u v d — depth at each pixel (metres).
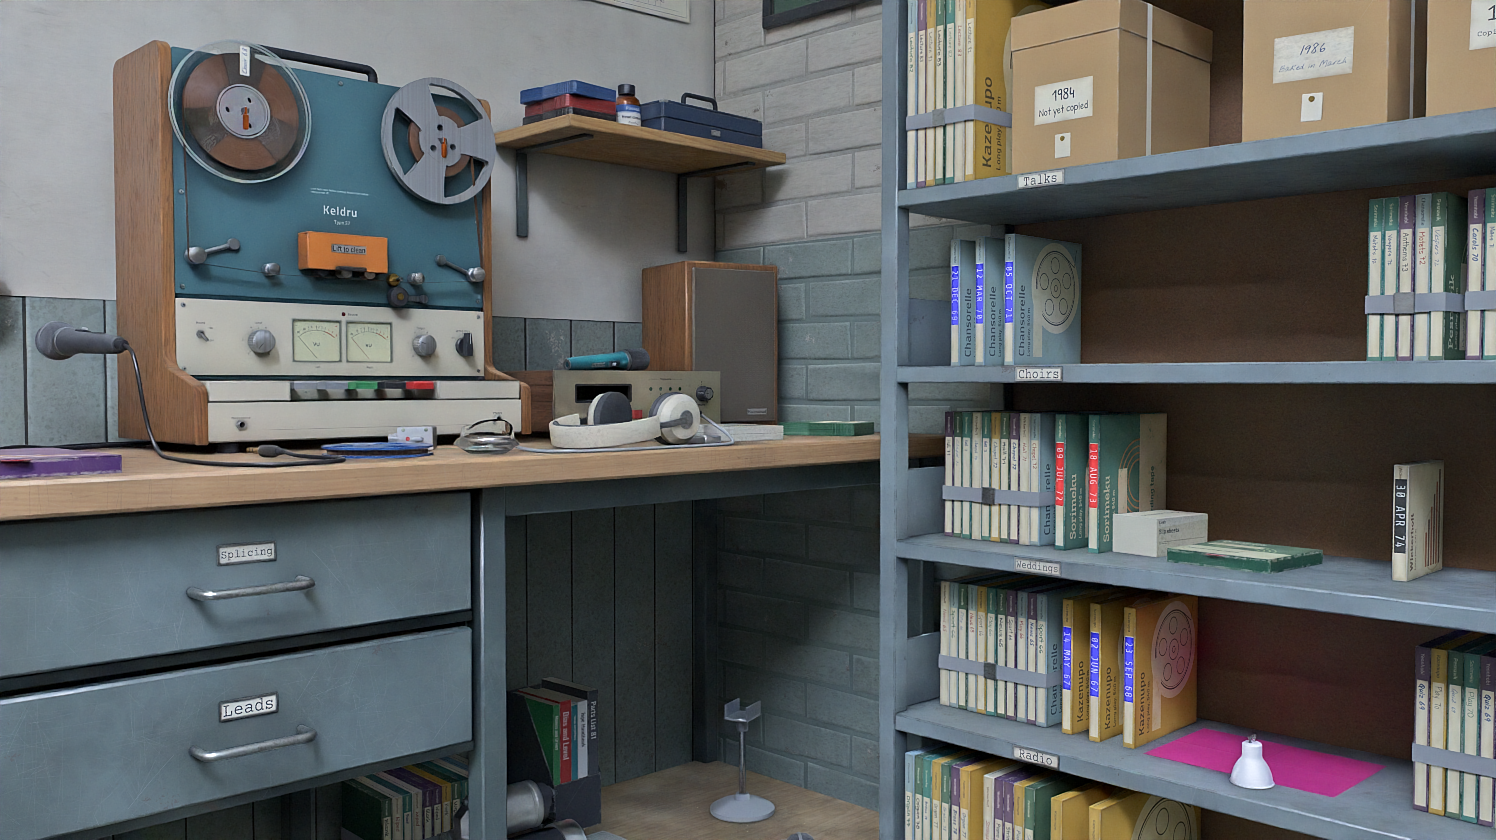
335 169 1.706
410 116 1.757
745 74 2.429
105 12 1.708
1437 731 1.380
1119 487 1.694
